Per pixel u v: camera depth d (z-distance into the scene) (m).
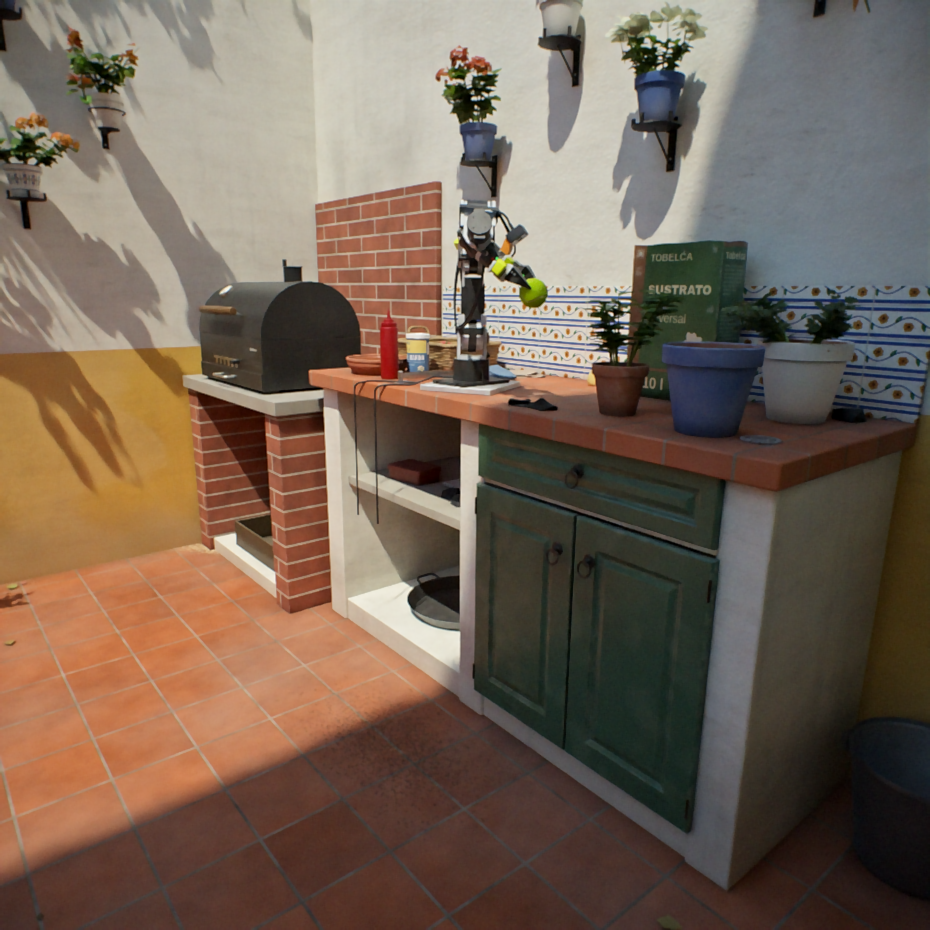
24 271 2.606
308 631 2.408
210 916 1.310
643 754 1.462
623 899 1.355
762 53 1.603
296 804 1.597
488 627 1.813
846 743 1.450
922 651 1.529
